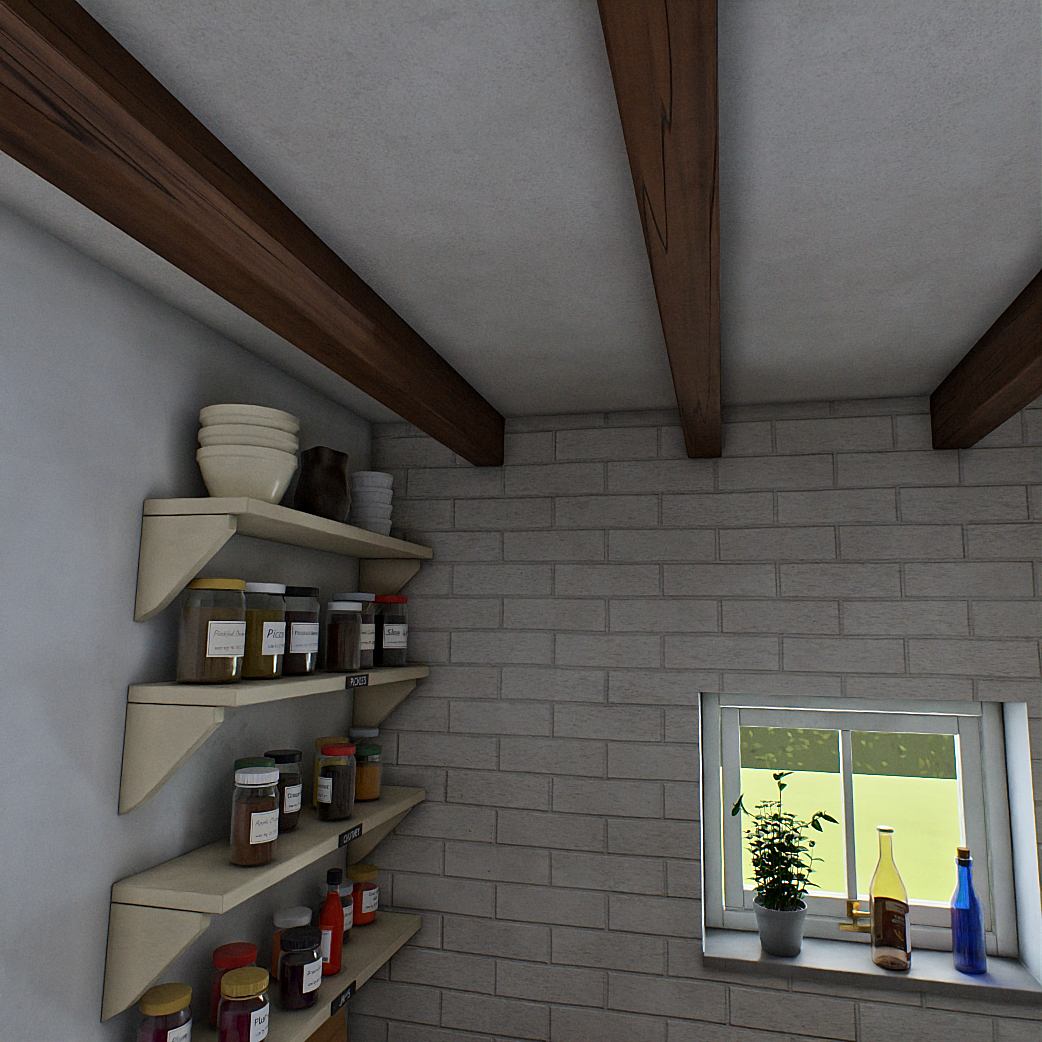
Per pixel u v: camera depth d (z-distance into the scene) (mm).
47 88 580
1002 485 1534
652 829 1600
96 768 1030
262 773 1149
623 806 1620
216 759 1274
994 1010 1419
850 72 673
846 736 1668
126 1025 1073
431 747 1733
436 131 761
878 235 949
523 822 1663
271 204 870
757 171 820
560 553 1724
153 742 1065
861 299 1132
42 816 948
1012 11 605
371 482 1639
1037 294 1045
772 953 1533
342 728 1695
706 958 1525
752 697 1712
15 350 924
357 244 989
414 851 1710
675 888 1574
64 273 995
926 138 762
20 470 927
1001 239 954
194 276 835
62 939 973
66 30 598
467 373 1487
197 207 745
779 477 1636
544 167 818
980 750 1606
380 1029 1674
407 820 1723
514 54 658
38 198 892
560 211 904
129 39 647
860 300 1135
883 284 1082
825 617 1578
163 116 701
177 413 1198
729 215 908
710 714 1728
